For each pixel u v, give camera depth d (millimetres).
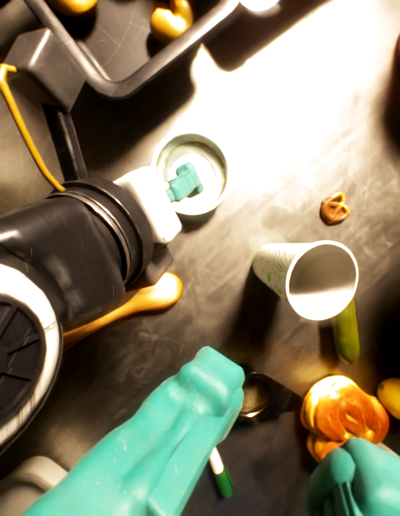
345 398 357
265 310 359
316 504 59
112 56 275
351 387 370
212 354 70
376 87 332
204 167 304
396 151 352
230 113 307
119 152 294
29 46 106
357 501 51
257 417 346
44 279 91
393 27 323
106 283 113
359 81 327
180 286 320
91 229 109
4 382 68
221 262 337
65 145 126
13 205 285
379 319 395
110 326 326
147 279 162
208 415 59
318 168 337
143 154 299
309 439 394
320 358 389
